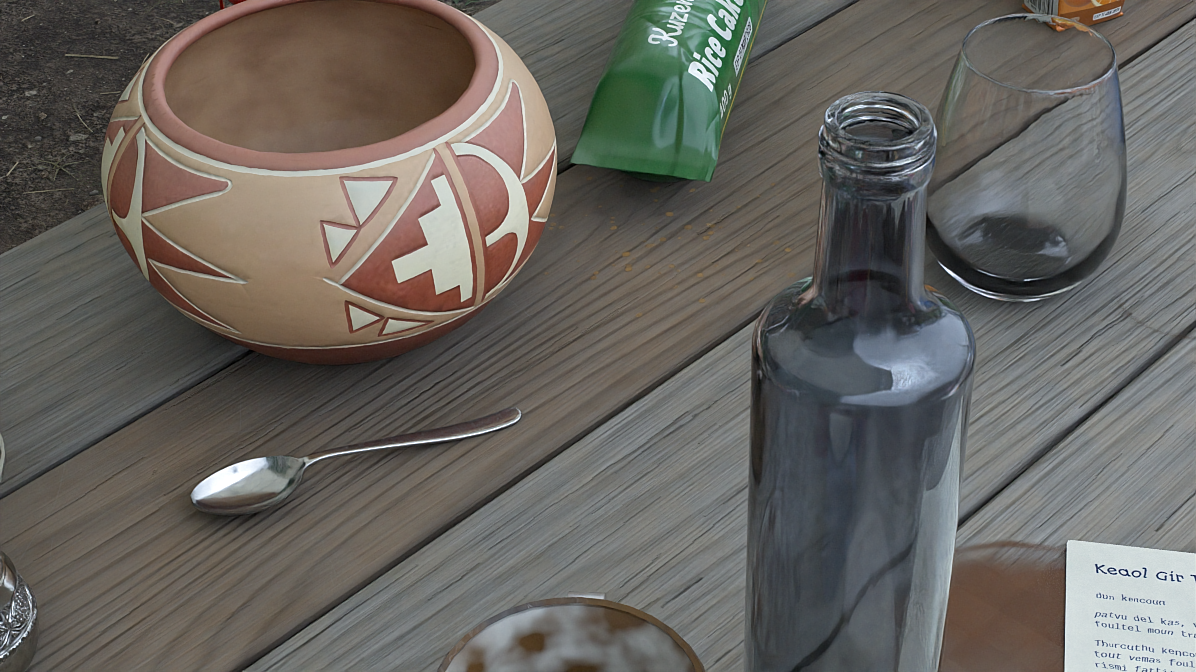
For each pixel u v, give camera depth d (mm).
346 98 962
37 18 2642
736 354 893
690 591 782
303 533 811
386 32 942
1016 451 840
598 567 793
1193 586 776
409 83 957
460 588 786
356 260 803
